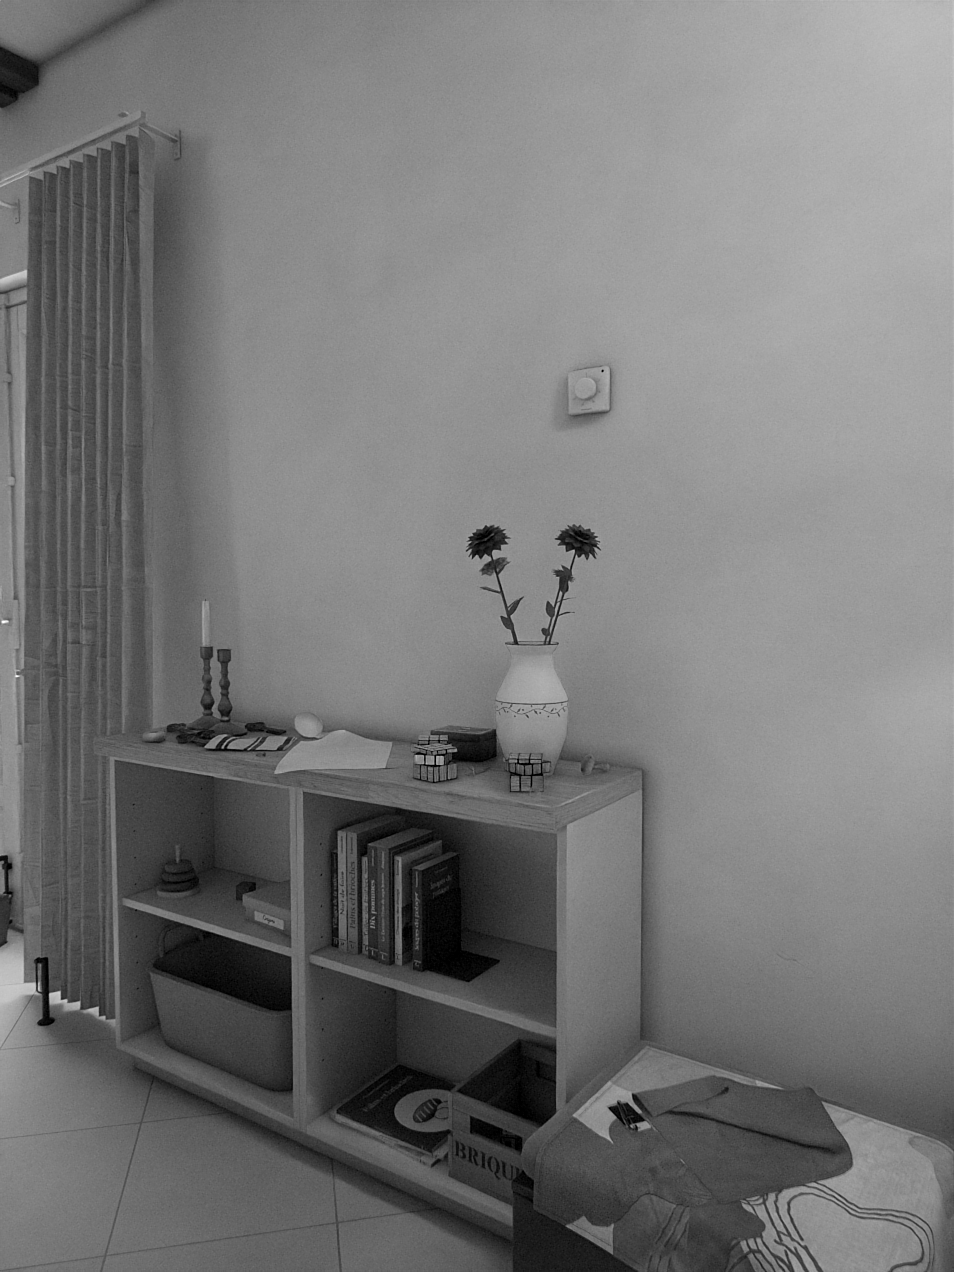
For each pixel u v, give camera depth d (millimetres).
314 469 2153
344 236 2070
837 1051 1550
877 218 1458
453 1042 1959
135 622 2301
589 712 1781
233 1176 1784
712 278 1609
